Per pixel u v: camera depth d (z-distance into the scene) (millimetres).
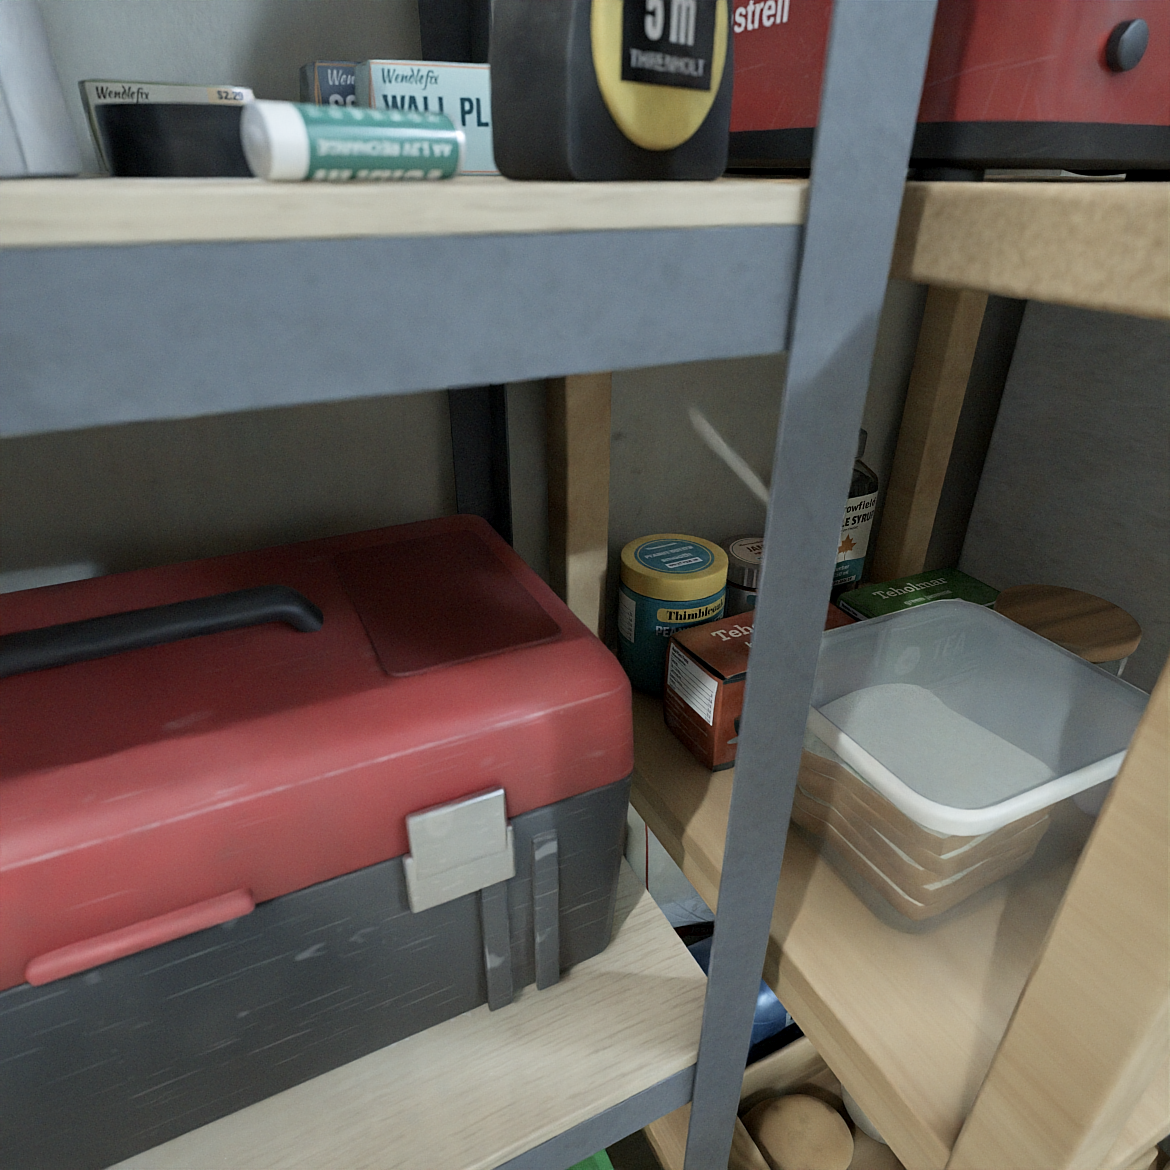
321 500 520
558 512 563
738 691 504
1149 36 241
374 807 293
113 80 319
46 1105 288
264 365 156
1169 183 261
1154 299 186
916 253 242
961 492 815
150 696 307
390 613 361
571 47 188
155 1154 326
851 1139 623
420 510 554
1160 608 619
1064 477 667
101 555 475
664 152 222
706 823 492
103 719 294
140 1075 302
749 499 688
